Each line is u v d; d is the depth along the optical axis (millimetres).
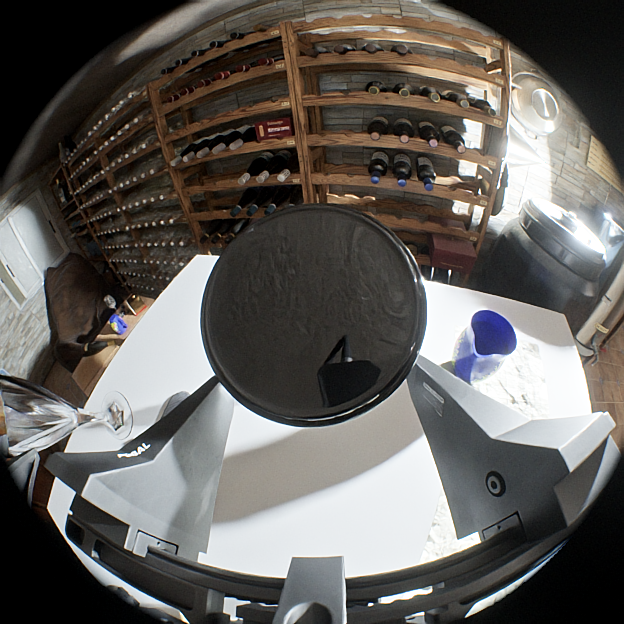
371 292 75
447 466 61
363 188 1023
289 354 75
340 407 69
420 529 224
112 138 708
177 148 952
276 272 82
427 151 595
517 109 405
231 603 147
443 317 479
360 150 879
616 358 891
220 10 314
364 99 526
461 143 506
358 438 341
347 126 806
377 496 274
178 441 58
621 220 344
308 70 587
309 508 272
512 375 359
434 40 324
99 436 342
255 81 651
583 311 457
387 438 334
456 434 57
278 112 820
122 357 490
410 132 584
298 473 312
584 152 321
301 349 75
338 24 310
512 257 652
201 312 86
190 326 537
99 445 327
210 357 81
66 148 1036
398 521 241
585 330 595
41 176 951
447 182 786
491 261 786
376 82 481
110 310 1675
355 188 1036
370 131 629
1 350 836
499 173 529
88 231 1479
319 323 76
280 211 88
